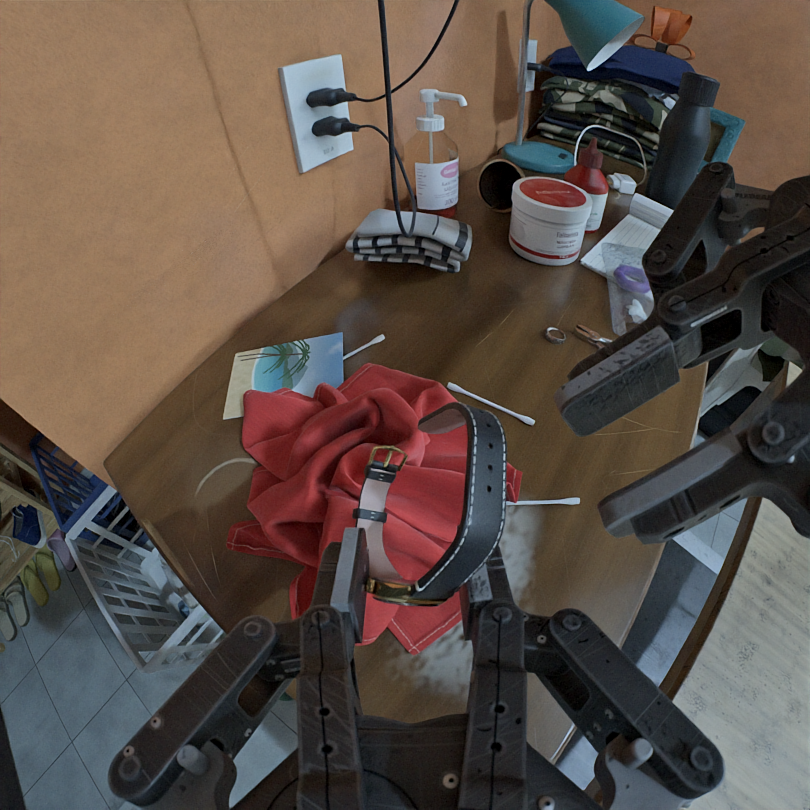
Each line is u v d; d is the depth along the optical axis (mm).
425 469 253
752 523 330
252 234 361
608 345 104
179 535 251
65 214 195
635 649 642
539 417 299
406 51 372
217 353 362
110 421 307
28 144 150
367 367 326
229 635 84
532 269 413
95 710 721
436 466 265
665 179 489
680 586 709
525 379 322
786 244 65
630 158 652
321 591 108
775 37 571
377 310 382
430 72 426
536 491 262
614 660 72
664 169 481
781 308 71
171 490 273
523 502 253
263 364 345
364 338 360
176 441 302
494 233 462
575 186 392
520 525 248
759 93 698
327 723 60
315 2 249
